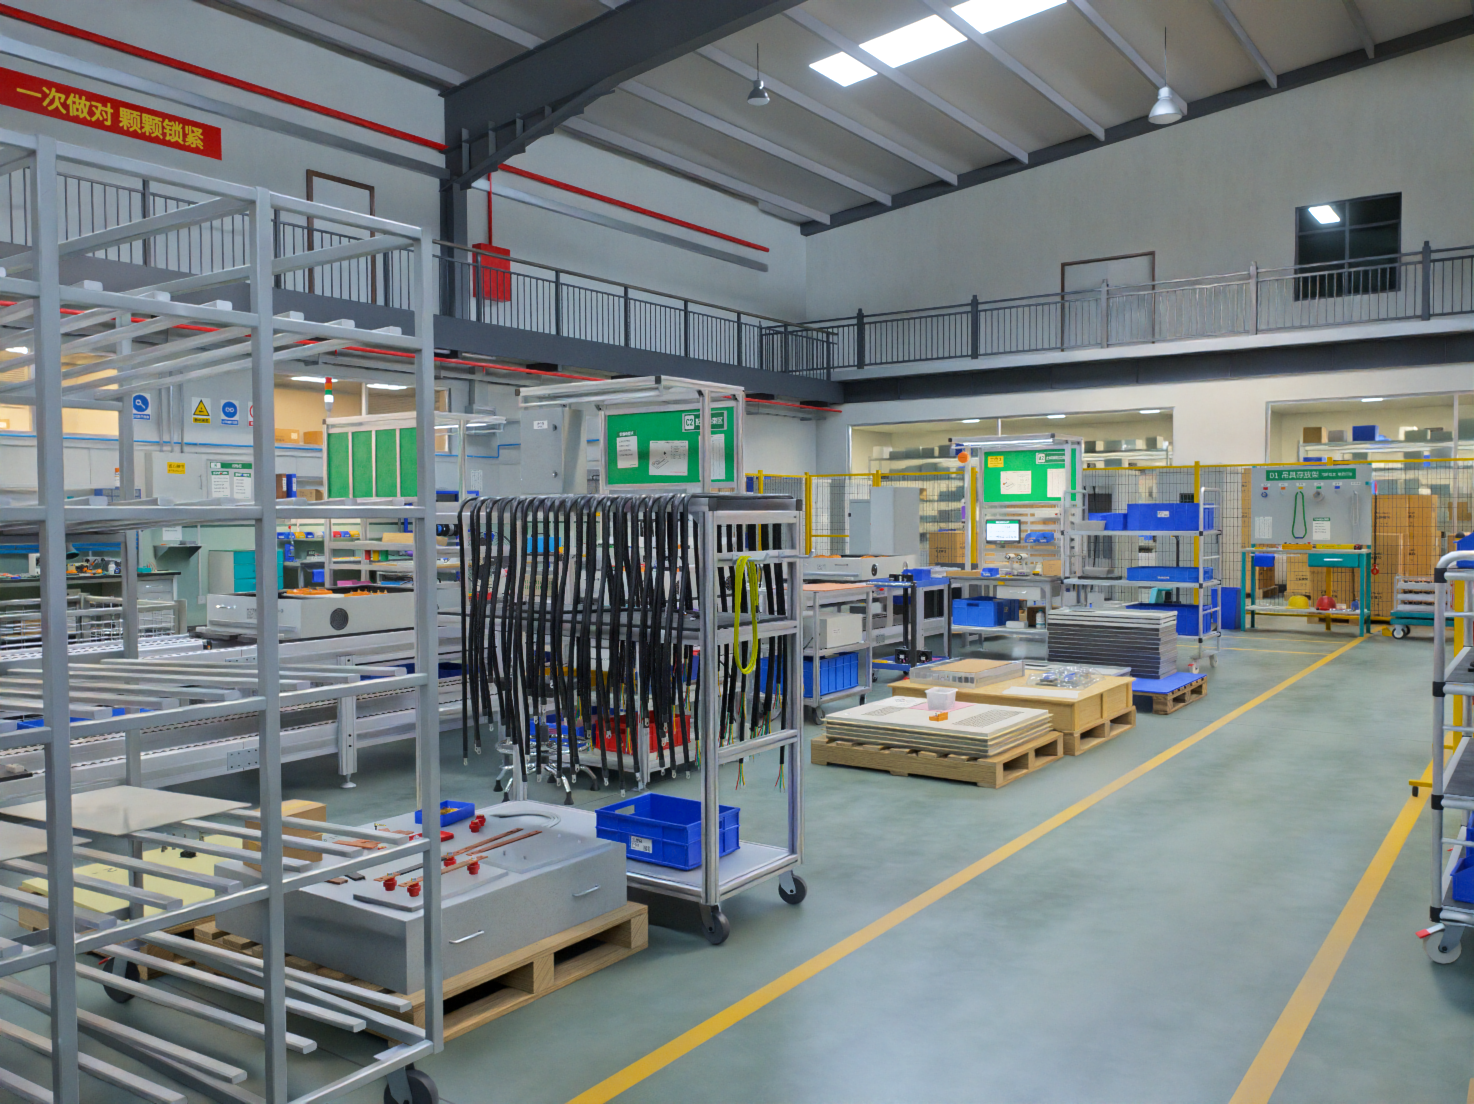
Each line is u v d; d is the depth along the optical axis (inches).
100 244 100.57
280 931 89.64
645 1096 107.09
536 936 131.64
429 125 686.40
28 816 115.04
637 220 838.05
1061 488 428.71
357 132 646.29
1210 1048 115.93
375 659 235.07
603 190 808.64
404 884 121.69
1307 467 511.25
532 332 646.90
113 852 185.78
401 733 240.88
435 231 691.03
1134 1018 122.88
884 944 144.30
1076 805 211.51
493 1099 106.71
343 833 103.40
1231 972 134.92
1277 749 259.82
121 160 79.23
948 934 147.57
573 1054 115.48
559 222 774.40
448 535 622.91
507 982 130.46
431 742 101.21
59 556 76.25
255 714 244.15
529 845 141.27
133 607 129.72
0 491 453.87
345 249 105.57
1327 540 507.57
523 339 641.48
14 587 458.39
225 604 236.26
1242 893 162.62
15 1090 87.15
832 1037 118.87
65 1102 77.02
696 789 225.63
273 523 88.70
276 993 89.44
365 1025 96.78
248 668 111.01
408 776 238.33
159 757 199.52
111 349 487.36
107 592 478.36
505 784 230.77
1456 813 204.49
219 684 97.31
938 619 441.35
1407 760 247.67
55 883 76.40
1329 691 341.75
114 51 539.18
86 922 80.22
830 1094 107.25
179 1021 123.57
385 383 600.98
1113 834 192.58
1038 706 259.57
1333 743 266.07
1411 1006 125.42
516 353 637.42
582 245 792.45
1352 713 304.85
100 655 127.91
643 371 723.73
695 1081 109.85
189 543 508.66
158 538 504.54
